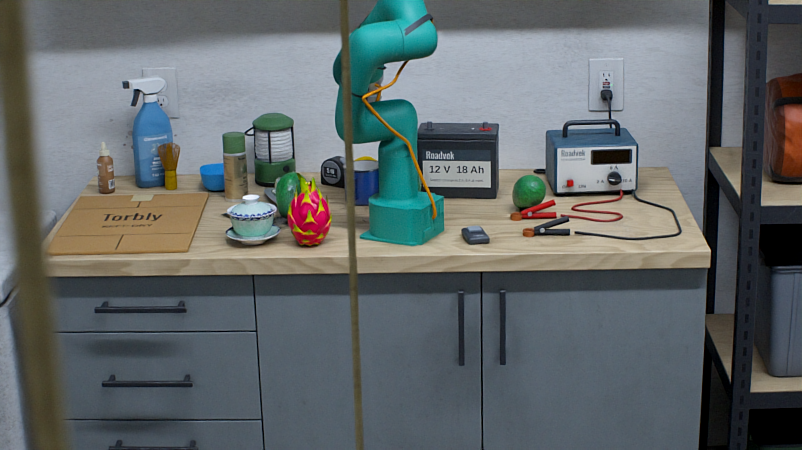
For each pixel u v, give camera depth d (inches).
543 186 127.22
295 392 124.10
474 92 140.35
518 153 141.98
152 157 138.37
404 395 123.91
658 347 122.04
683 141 141.17
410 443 125.21
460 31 138.66
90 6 138.85
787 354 129.90
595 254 118.89
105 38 139.73
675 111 140.33
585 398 123.56
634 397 123.43
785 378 130.60
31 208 11.99
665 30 138.06
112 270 120.43
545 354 122.48
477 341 122.30
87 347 123.46
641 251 118.78
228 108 141.45
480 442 125.01
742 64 138.79
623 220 126.40
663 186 135.58
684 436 124.38
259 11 138.60
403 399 124.02
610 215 127.80
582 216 127.72
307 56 139.76
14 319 125.49
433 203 121.91
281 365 123.41
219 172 140.07
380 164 122.09
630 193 133.59
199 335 122.83
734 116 140.30
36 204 12.00
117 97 141.41
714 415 149.52
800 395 128.24
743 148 122.56
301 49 139.58
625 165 132.24
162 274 120.41
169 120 138.80
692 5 137.28
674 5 137.33
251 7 138.51
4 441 126.30
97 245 122.49
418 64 139.70
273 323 122.32
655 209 129.09
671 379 122.86
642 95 139.97
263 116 137.68
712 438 150.29
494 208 130.49
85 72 140.76
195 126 142.06
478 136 131.47
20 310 12.27
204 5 138.56
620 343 122.02
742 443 129.63
